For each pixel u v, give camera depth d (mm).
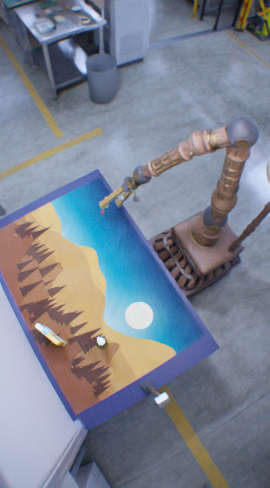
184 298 1667
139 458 2001
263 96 3376
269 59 3691
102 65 3043
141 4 2754
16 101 3241
